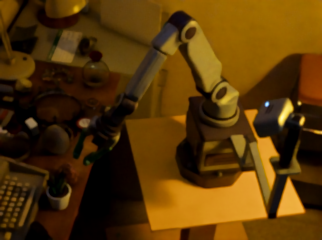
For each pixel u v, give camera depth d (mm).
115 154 2661
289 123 1355
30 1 2702
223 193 1992
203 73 1724
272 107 1378
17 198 1807
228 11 2715
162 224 1880
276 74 2892
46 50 2443
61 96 2210
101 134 1629
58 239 1746
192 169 1998
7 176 1817
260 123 1354
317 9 2645
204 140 1866
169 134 2181
